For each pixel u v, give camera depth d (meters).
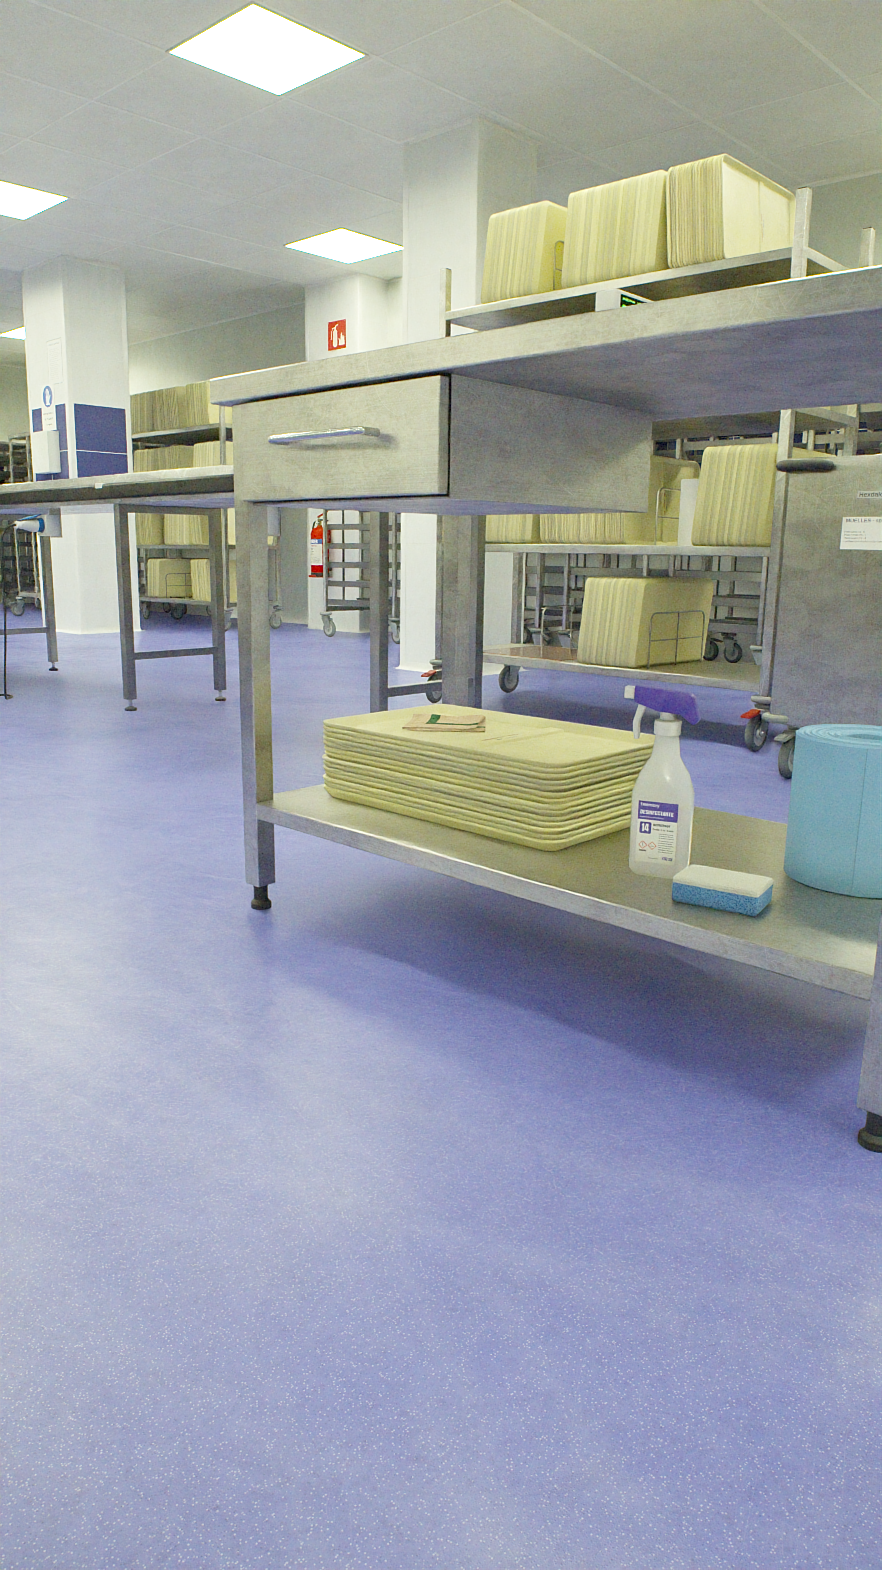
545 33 3.987
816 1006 1.487
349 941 1.714
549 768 1.494
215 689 4.401
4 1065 1.282
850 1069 1.303
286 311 8.611
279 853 2.205
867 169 5.322
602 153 5.215
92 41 4.073
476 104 4.653
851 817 1.325
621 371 1.318
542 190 5.779
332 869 2.100
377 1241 0.966
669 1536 0.670
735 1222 0.999
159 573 8.660
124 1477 0.708
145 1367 0.808
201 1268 0.924
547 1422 0.762
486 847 1.550
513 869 1.444
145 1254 0.941
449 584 2.092
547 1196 1.038
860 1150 1.123
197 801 2.648
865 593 2.759
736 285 3.460
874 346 1.122
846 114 4.656
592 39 4.027
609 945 1.712
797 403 1.555
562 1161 1.099
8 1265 0.921
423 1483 0.709
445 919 1.824
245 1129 1.151
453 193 4.954
